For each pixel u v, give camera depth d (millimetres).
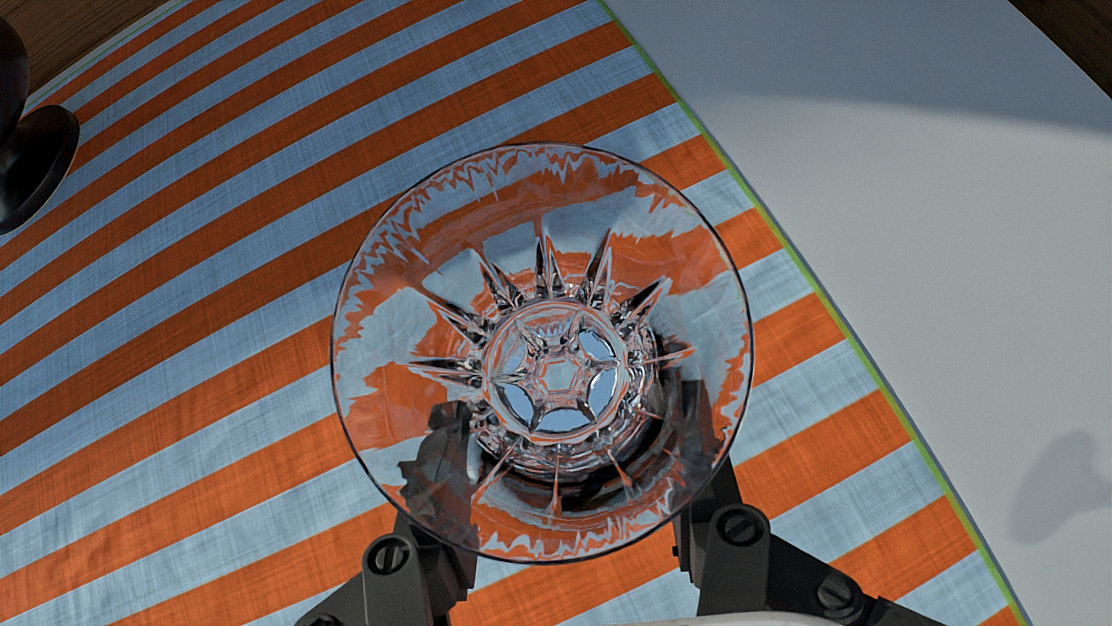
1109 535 262
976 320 320
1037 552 268
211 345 404
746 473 312
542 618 302
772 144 387
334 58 494
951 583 271
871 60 400
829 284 345
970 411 302
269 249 426
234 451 369
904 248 344
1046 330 309
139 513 365
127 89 547
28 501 384
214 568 342
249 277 420
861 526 291
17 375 433
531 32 462
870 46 405
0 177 491
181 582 341
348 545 334
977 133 364
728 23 434
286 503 350
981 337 316
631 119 412
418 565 121
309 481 353
